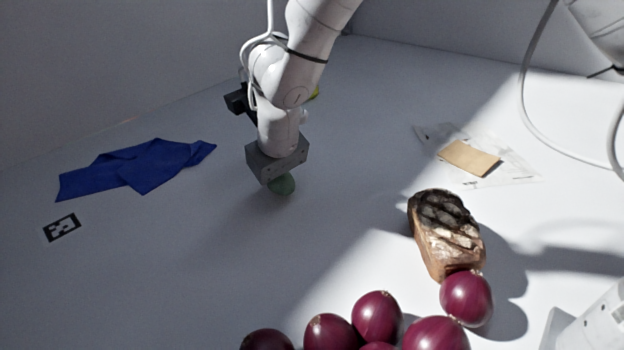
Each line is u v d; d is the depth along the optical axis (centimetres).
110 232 63.1
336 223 62.4
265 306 49.4
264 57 38.8
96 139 92.0
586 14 23.8
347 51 145.1
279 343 38.5
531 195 66.3
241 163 79.6
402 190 69.2
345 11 33.3
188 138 90.3
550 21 111.2
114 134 93.9
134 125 97.8
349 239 59.1
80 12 80.8
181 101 110.1
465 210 51.1
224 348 44.7
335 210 65.2
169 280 53.8
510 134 84.9
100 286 53.5
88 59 86.2
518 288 50.0
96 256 58.5
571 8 25.0
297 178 74.0
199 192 71.5
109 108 95.2
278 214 65.0
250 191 71.1
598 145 79.3
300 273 53.8
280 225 62.6
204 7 104.8
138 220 65.4
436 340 32.5
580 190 66.9
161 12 95.4
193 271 55.0
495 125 88.9
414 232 57.0
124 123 99.1
